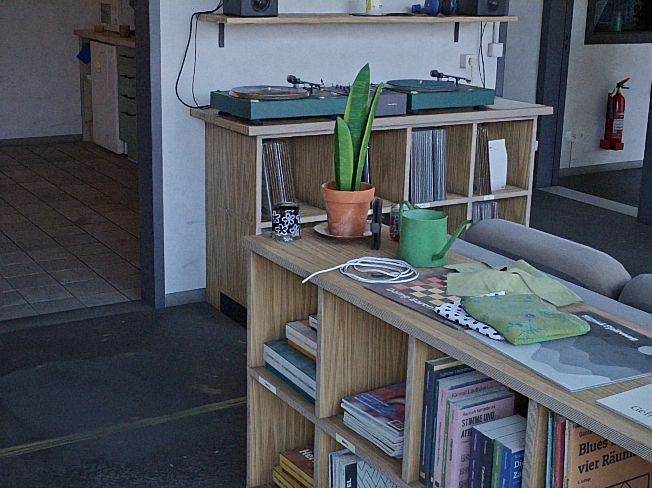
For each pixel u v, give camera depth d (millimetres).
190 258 4474
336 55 4614
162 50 4172
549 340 1946
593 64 7407
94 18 8223
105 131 7851
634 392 1716
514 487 1904
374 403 2359
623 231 5972
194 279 4510
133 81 7266
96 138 8052
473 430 1963
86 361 3835
